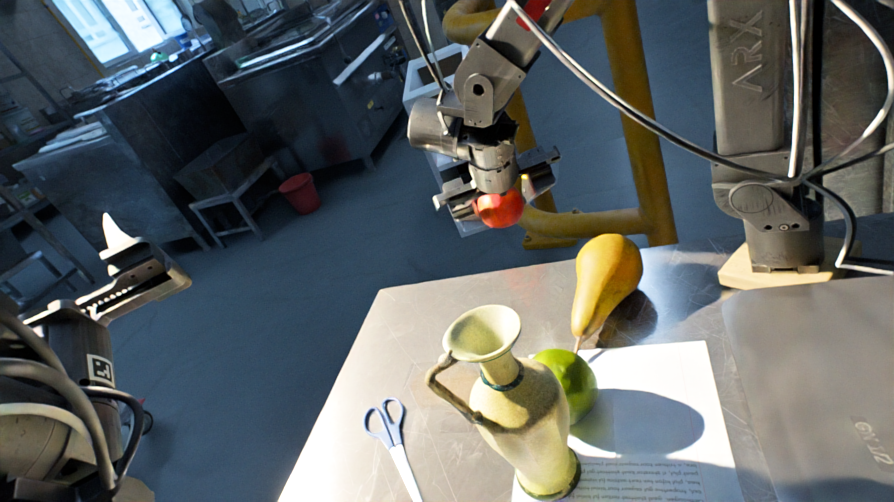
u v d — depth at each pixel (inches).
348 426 25.43
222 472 76.52
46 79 285.52
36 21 288.76
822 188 21.06
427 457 22.35
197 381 97.40
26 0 287.73
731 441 18.47
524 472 18.37
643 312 24.39
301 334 97.11
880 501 14.76
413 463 22.37
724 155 20.76
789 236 21.11
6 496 10.42
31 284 178.45
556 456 17.73
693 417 19.57
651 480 18.33
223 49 144.23
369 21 160.49
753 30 17.57
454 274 94.40
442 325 28.81
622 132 114.19
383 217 124.13
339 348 89.44
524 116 81.59
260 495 70.53
